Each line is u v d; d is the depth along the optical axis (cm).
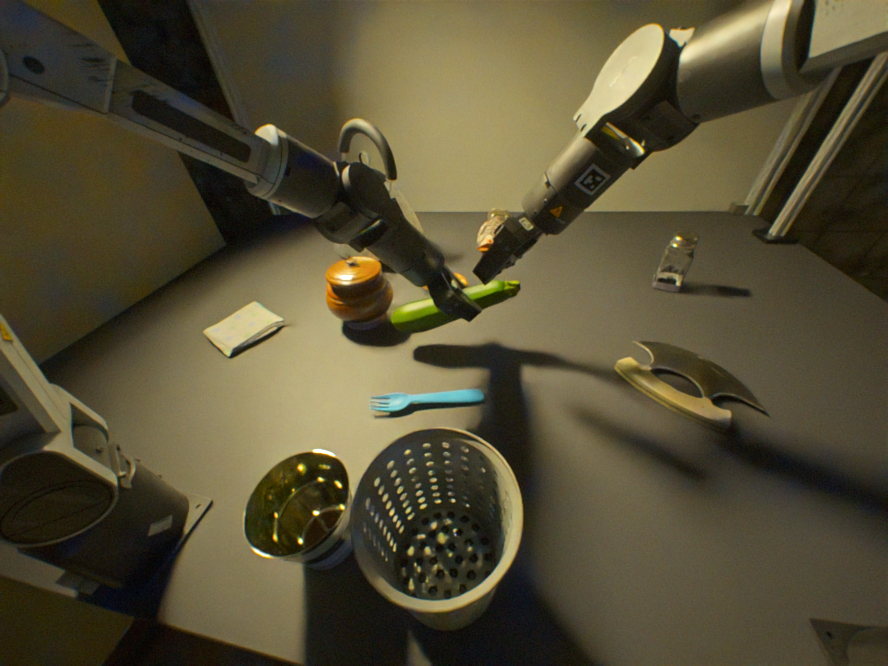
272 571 30.7
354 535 20.6
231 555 31.9
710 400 41.8
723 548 29.6
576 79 75.4
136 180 79.5
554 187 30.6
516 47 73.8
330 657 25.9
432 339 54.9
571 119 80.5
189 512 35.0
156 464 40.3
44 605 67.9
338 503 33.7
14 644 63.9
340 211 31.6
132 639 85.4
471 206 99.0
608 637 25.7
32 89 16.7
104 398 49.6
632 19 67.6
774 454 35.9
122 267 77.8
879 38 14.6
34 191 62.5
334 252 84.2
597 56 72.2
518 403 43.5
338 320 61.0
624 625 26.1
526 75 76.7
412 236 37.2
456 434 25.8
